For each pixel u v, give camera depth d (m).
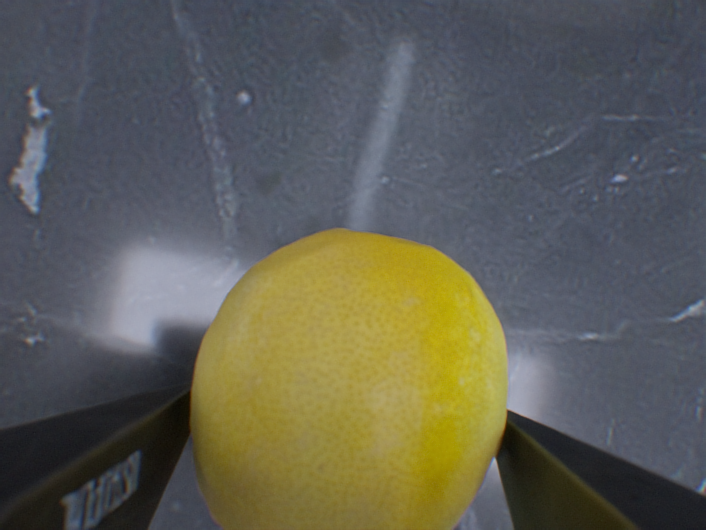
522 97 0.133
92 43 0.121
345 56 0.128
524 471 0.079
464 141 0.131
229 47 0.125
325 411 0.065
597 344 0.133
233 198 0.124
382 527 0.070
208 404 0.074
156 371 0.120
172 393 0.086
